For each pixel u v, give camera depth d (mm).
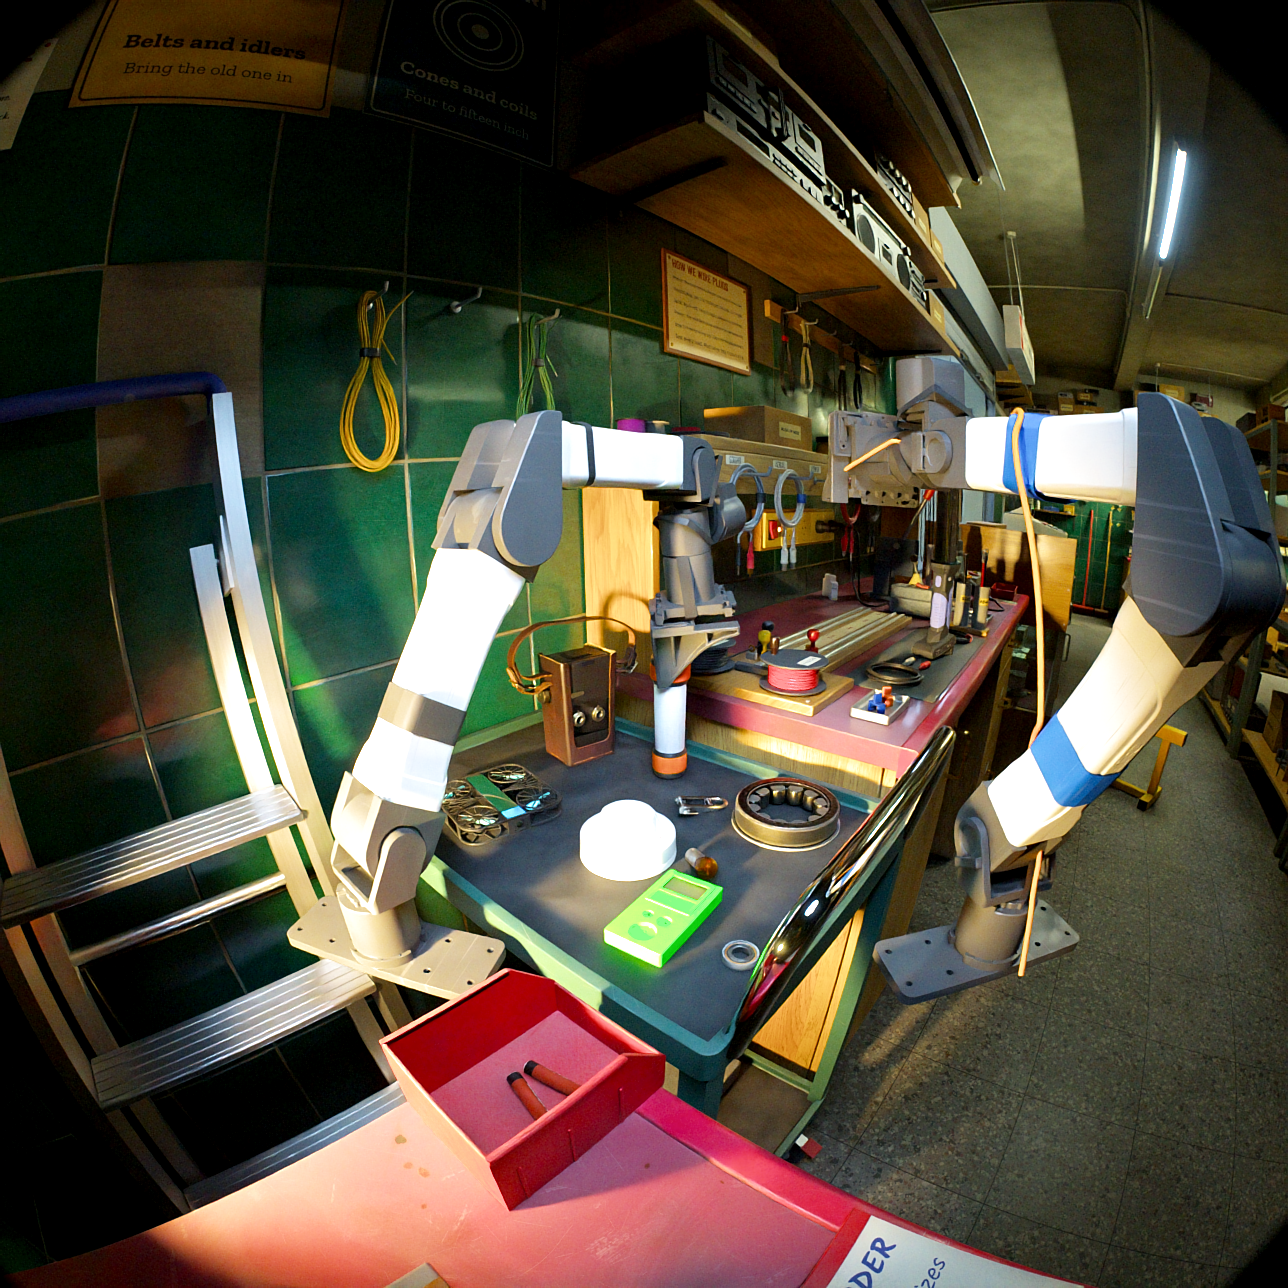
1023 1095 866
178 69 299
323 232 541
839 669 977
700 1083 359
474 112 611
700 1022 388
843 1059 1075
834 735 736
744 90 635
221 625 554
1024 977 1195
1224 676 2571
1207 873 1360
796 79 944
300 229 519
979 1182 705
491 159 666
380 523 722
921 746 674
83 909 481
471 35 543
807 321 1399
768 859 586
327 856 565
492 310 758
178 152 364
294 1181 224
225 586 546
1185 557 192
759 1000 322
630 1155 268
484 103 615
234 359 522
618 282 916
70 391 370
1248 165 815
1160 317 2896
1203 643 194
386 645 767
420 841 418
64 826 462
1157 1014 930
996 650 1117
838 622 1222
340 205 542
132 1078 374
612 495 921
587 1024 357
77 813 475
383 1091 624
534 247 774
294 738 549
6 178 218
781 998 412
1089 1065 876
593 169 745
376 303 609
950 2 842
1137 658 243
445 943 457
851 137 1185
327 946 439
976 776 1650
